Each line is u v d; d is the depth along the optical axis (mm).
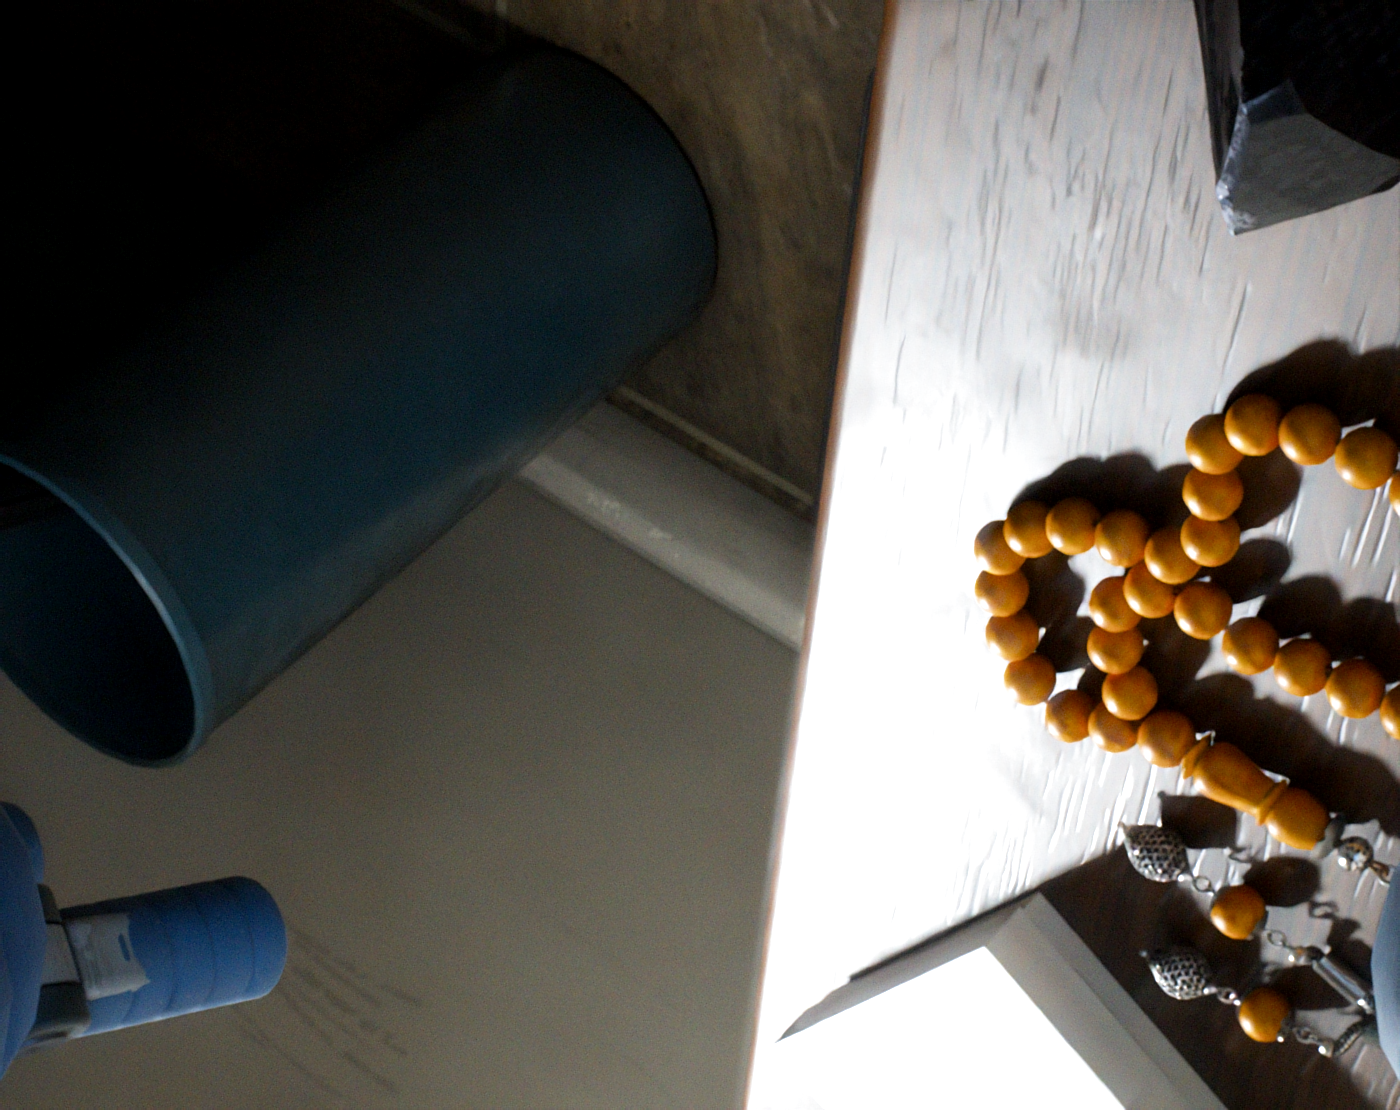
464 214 1749
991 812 628
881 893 669
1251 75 437
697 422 1979
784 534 1958
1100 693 586
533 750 1854
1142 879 611
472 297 1730
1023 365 548
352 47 1977
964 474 575
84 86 2191
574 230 1778
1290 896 586
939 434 573
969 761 623
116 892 1766
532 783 1837
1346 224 485
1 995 96
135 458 1607
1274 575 540
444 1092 1693
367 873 1786
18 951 99
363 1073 1698
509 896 1782
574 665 1899
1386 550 520
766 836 1823
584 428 2008
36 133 2192
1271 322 507
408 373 1698
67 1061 1690
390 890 1779
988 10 506
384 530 1699
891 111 533
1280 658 539
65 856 1780
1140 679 569
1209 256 507
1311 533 528
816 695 643
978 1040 642
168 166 2179
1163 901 610
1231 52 444
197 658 1607
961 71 517
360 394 1677
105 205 2147
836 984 701
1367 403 504
